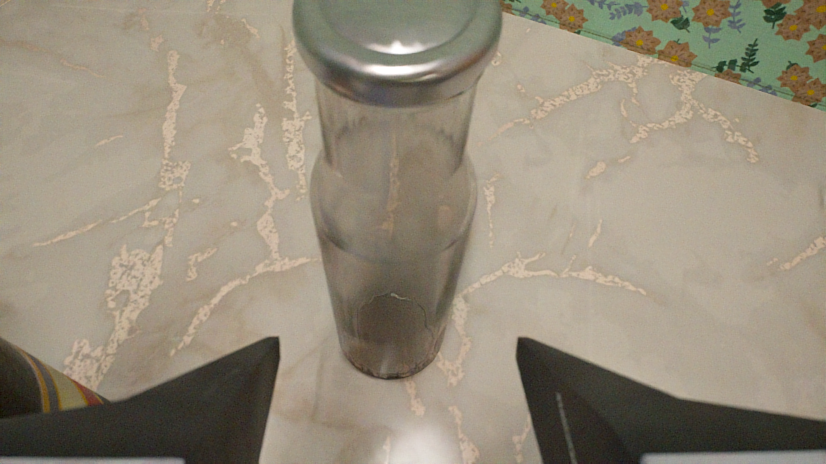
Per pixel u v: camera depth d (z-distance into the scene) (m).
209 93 0.361
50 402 0.146
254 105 0.357
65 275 0.290
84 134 0.340
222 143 0.340
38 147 0.333
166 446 0.071
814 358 0.281
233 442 0.087
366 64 0.105
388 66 0.104
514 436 0.256
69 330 0.275
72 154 0.331
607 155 0.345
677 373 0.274
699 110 0.369
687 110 0.368
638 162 0.343
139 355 0.270
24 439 0.071
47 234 0.302
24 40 0.381
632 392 0.092
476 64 0.109
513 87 0.373
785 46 0.349
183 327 0.278
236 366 0.103
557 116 0.361
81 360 0.267
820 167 0.347
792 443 0.074
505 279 0.298
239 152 0.336
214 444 0.077
